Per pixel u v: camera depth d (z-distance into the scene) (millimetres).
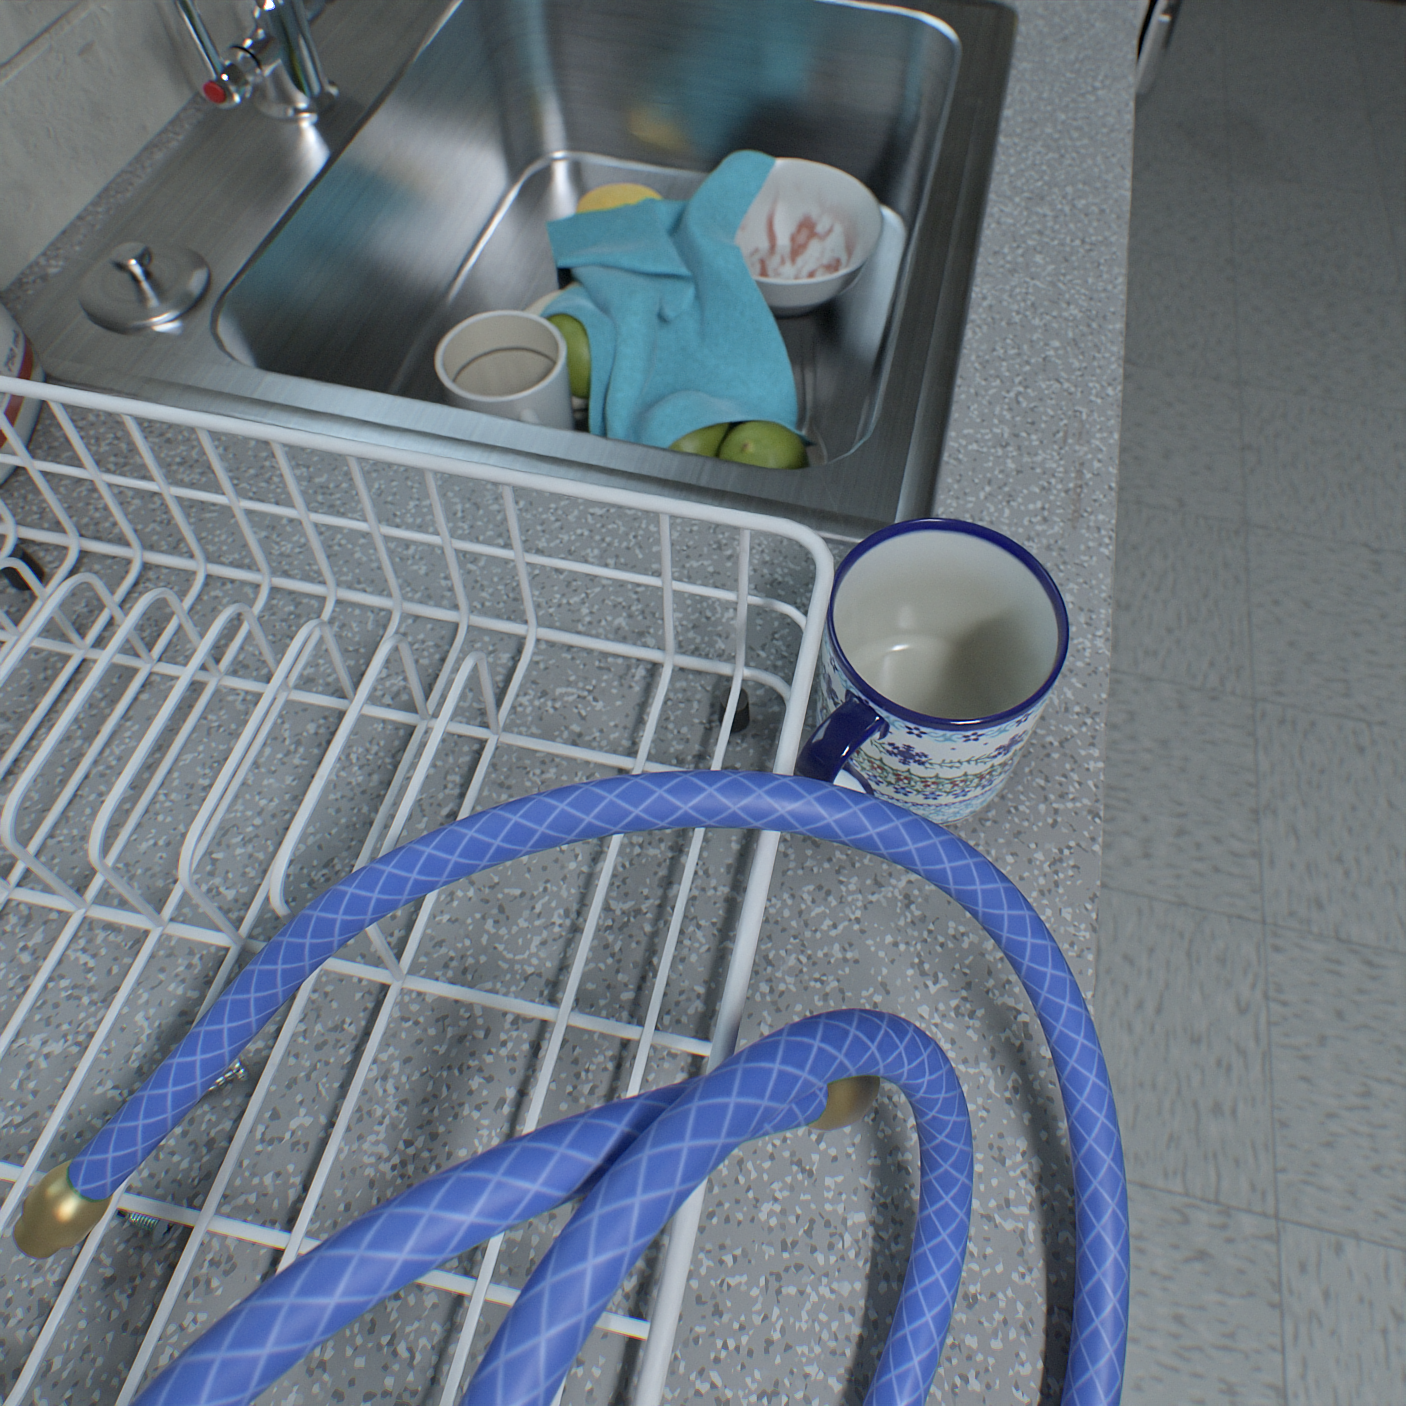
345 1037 407
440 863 323
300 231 698
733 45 911
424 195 839
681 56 927
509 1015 414
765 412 824
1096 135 775
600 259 884
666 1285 264
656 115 971
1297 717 1528
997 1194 386
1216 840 1416
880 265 941
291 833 353
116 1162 340
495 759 476
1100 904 1360
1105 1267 350
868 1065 290
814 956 432
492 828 322
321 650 504
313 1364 350
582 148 1010
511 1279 365
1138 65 1567
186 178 701
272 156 718
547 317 791
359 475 429
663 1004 419
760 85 931
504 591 527
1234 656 1584
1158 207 2209
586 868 449
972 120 776
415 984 400
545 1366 220
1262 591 1654
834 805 326
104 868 360
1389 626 1626
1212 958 1327
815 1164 389
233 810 457
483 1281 346
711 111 957
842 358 871
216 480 560
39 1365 330
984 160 745
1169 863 1395
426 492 561
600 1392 349
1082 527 565
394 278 815
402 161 802
